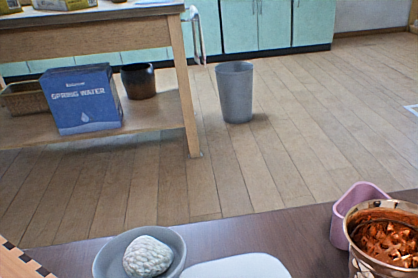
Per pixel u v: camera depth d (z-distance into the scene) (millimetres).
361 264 299
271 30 3675
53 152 2304
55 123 2116
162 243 409
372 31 4428
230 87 2336
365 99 2741
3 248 328
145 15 1635
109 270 407
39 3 1709
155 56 3619
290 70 3449
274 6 3550
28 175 2080
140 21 1682
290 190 1808
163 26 1712
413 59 3517
